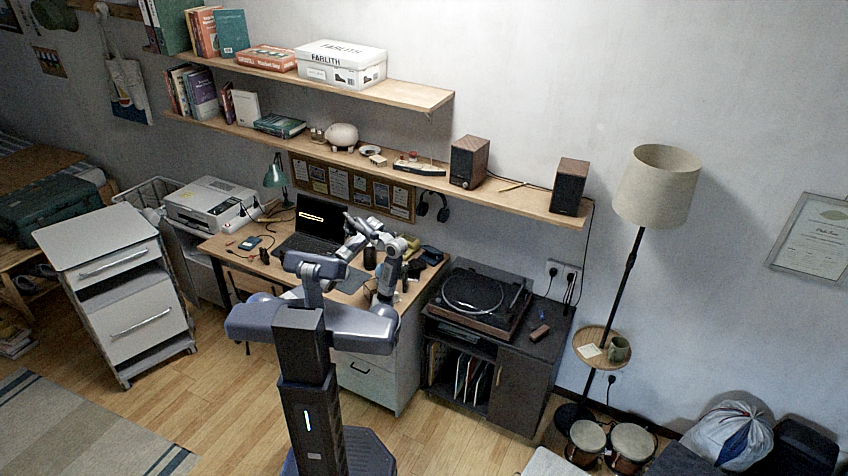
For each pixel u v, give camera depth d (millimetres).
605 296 2356
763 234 1886
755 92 1660
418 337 2596
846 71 1525
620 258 2214
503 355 2269
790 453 2095
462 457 2513
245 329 1556
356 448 2260
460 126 2230
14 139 3974
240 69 2322
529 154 2149
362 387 2650
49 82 3537
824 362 2041
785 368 2133
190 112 2726
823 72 1552
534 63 1937
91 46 3112
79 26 3063
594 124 1956
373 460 2215
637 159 1738
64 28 3055
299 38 2373
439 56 2100
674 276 2142
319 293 1583
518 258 2471
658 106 1817
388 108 2353
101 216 2572
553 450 2559
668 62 1729
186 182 3420
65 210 3115
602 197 2101
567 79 1912
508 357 2261
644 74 1782
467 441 2586
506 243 2456
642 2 1671
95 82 3291
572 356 2651
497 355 2287
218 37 2357
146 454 2471
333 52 2112
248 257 2550
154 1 2282
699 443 2208
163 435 2563
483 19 1937
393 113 2355
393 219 2718
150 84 3047
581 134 2000
